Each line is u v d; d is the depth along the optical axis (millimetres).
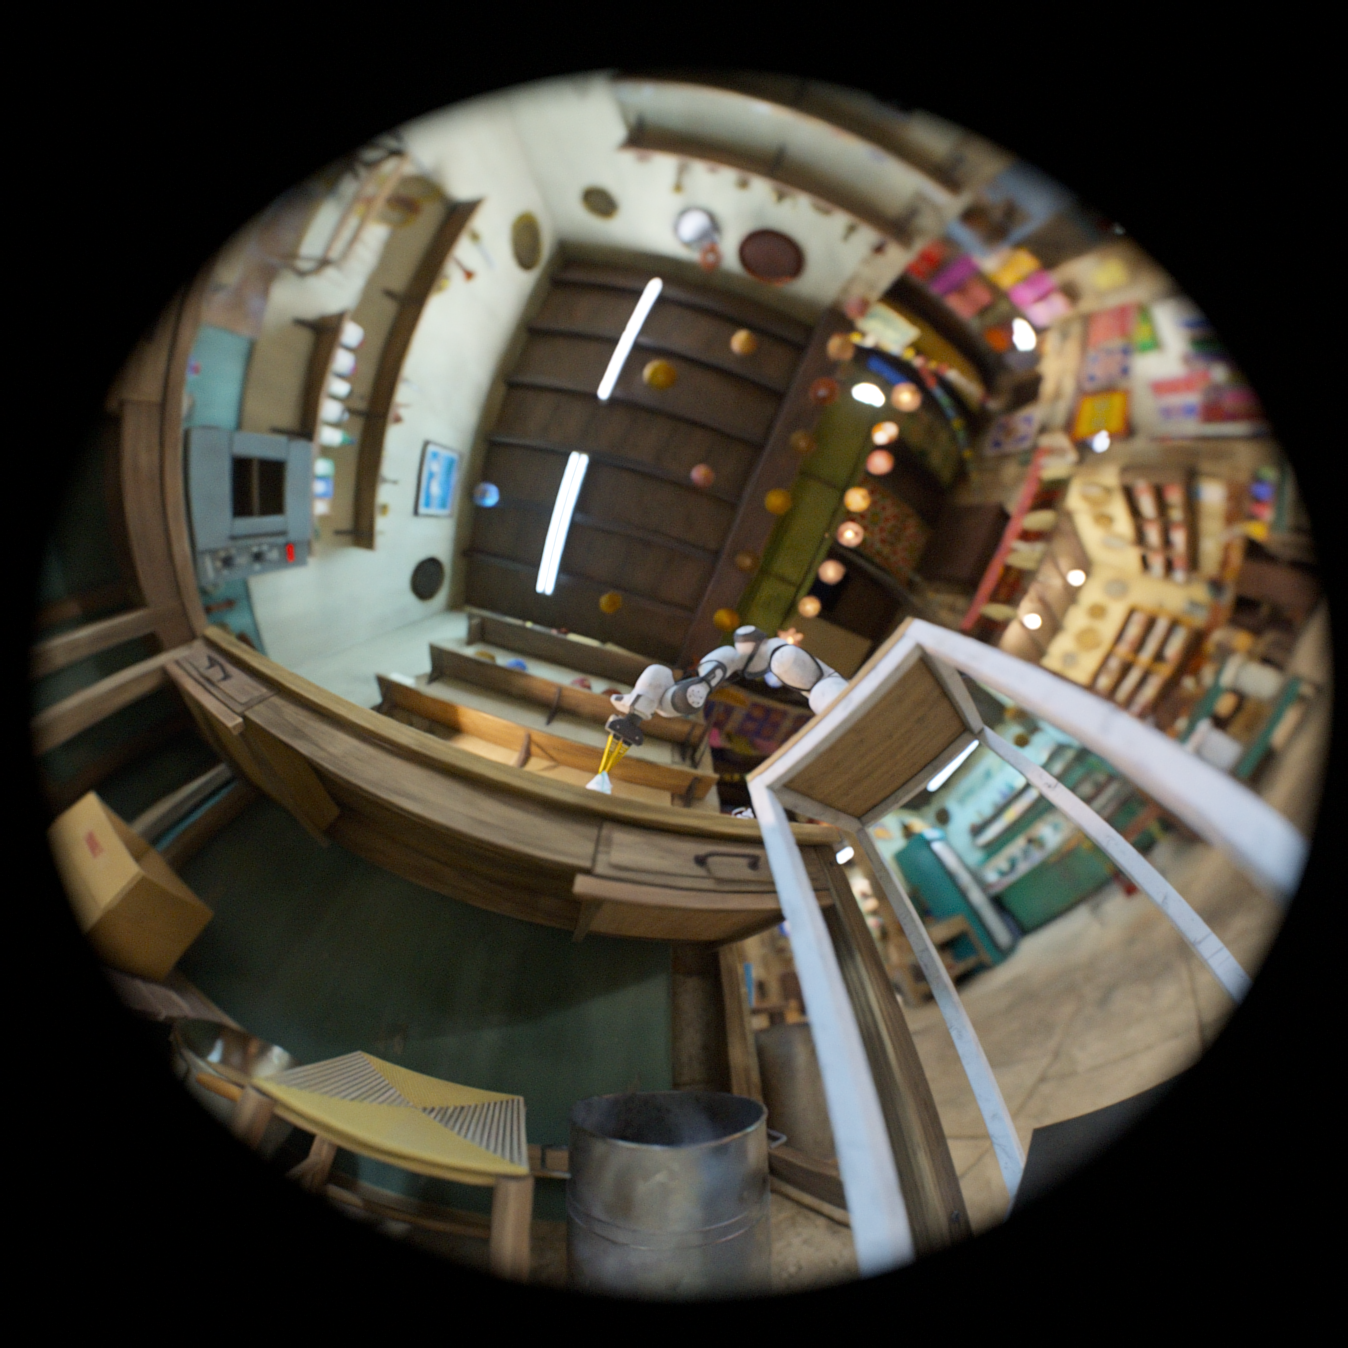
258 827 301
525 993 392
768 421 1593
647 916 444
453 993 320
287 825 372
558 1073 250
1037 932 1313
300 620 758
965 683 2497
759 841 460
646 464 1700
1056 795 218
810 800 467
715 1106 175
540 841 333
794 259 566
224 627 281
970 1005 688
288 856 319
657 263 780
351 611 1077
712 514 1990
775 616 2299
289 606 676
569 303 983
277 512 381
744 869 393
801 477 1822
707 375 1404
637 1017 418
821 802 487
